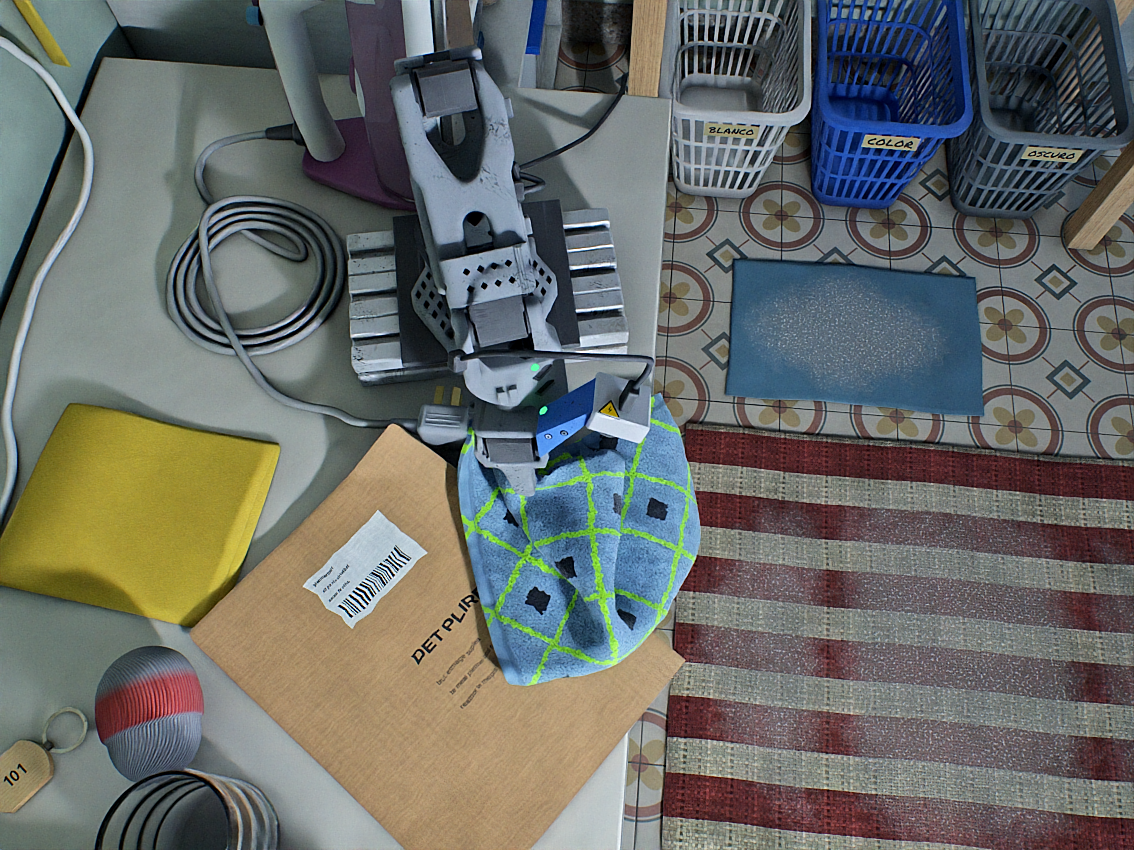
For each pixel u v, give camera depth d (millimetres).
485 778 639
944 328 1696
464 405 756
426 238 588
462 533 708
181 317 783
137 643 680
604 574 651
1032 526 1547
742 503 1561
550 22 1882
